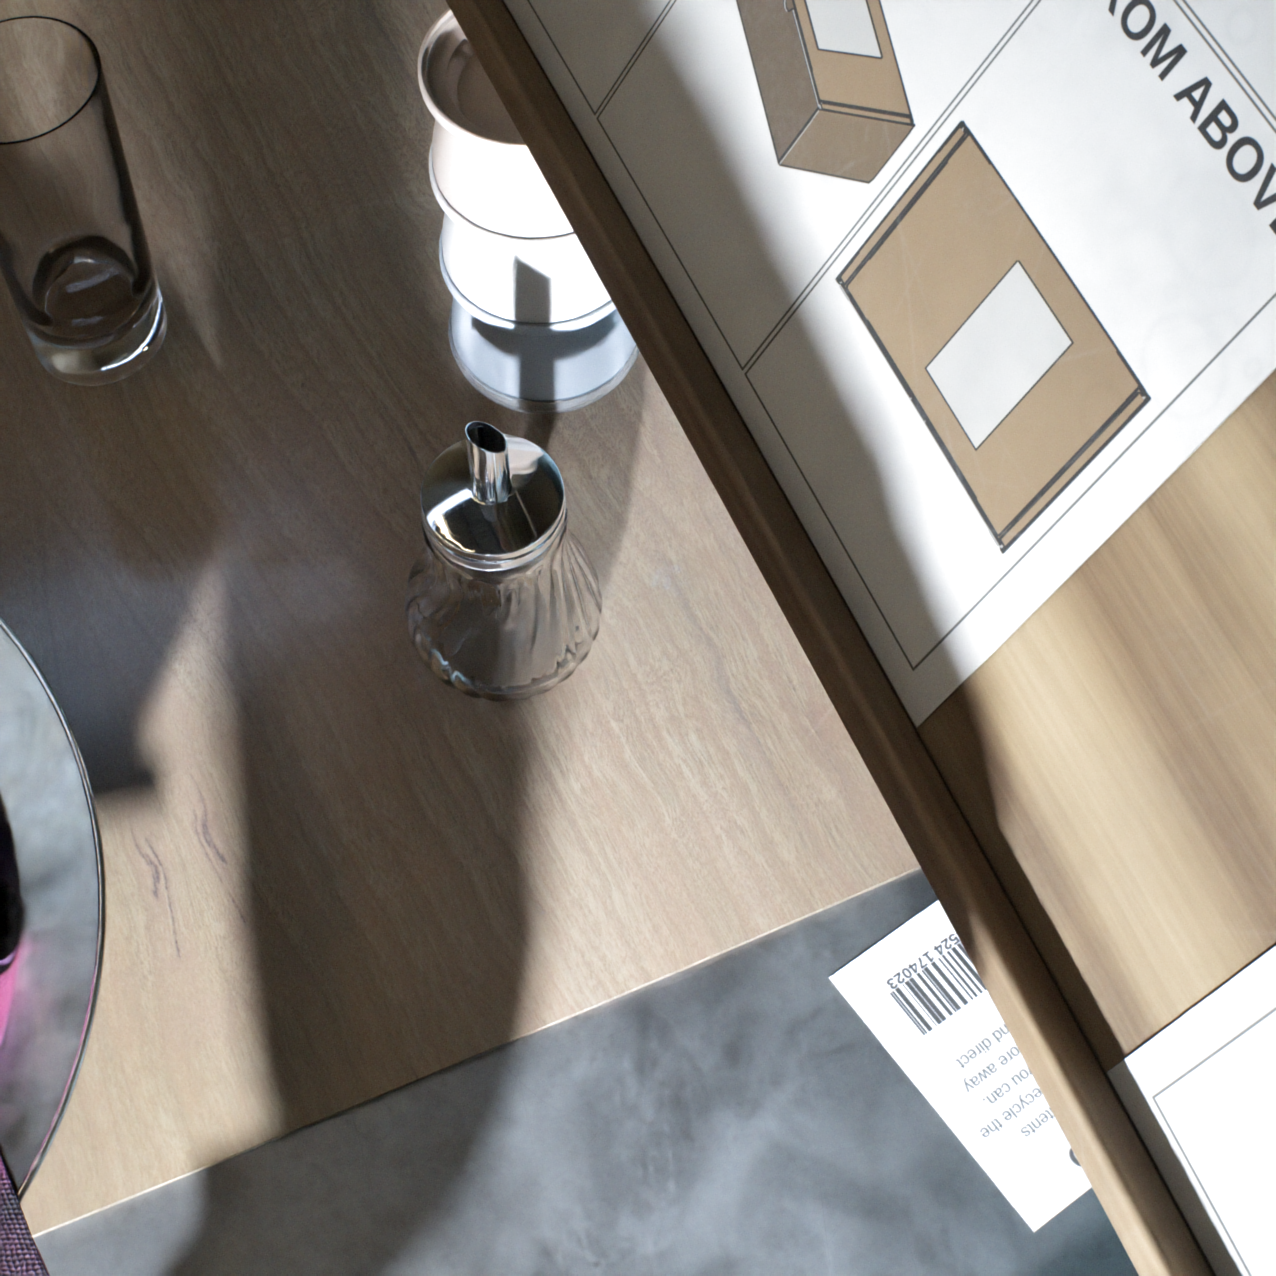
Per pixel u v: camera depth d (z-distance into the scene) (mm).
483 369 832
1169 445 393
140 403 882
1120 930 410
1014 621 425
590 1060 761
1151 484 397
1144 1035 407
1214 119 380
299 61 967
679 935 780
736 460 470
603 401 883
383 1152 745
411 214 927
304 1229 733
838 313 456
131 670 827
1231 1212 392
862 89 446
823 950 780
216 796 803
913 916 786
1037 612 421
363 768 809
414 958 775
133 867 790
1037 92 411
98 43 973
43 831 721
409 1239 732
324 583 844
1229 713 388
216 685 824
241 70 965
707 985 774
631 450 873
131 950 775
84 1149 741
